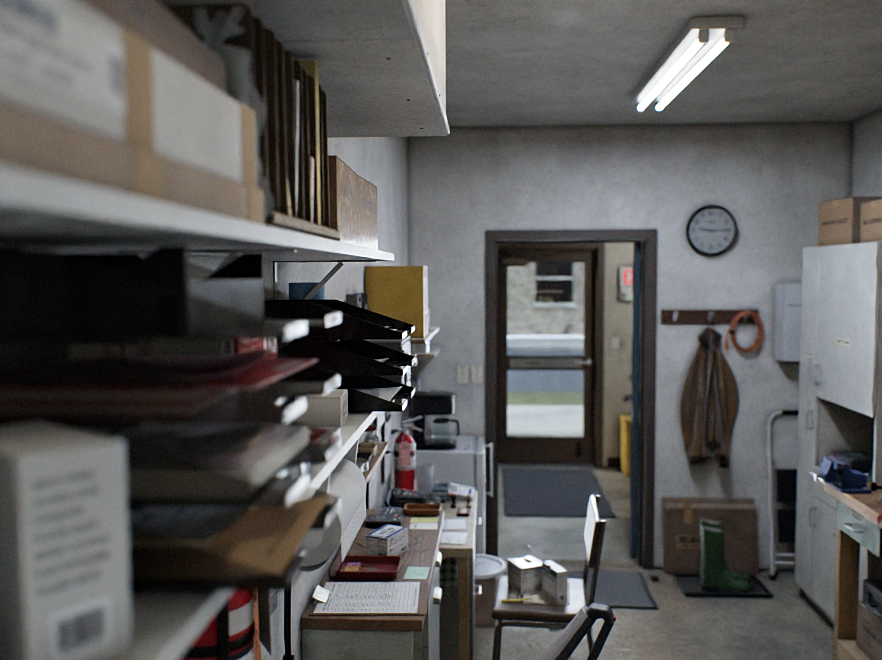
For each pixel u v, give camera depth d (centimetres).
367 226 171.5
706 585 458.2
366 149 328.4
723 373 486.2
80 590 55.9
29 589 53.1
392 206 414.7
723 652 387.1
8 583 54.3
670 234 483.9
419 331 321.6
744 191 479.8
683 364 488.4
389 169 402.6
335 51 122.1
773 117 460.9
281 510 90.6
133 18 60.0
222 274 92.7
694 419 487.5
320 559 134.4
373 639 213.3
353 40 116.5
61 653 54.9
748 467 490.1
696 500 492.3
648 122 474.3
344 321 160.8
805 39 308.0
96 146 50.7
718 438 476.2
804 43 313.3
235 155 78.3
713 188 480.7
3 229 61.2
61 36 47.7
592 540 323.2
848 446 424.0
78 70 49.6
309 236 106.9
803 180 477.4
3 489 54.0
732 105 427.6
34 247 89.7
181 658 115.1
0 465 54.1
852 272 381.2
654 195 483.0
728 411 487.2
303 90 117.3
